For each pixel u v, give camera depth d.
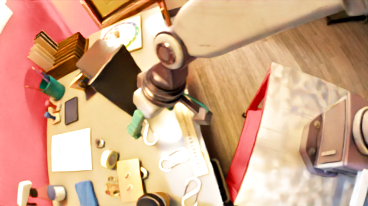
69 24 0.907
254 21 0.102
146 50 0.595
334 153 0.280
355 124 0.241
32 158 0.426
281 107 0.518
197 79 1.416
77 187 0.413
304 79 0.538
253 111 1.000
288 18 0.084
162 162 0.427
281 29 0.095
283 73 0.566
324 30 1.376
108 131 0.493
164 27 0.629
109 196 0.408
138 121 0.283
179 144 0.439
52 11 0.727
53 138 0.516
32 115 0.494
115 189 0.401
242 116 1.198
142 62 0.575
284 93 0.535
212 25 0.126
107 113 0.520
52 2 0.727
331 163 0.286
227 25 0.117
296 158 0.440
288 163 0.440
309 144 0.408
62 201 0.417
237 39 0.119
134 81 0.392
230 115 1.239
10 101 0.394
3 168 0.284
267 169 0.450
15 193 0.288
